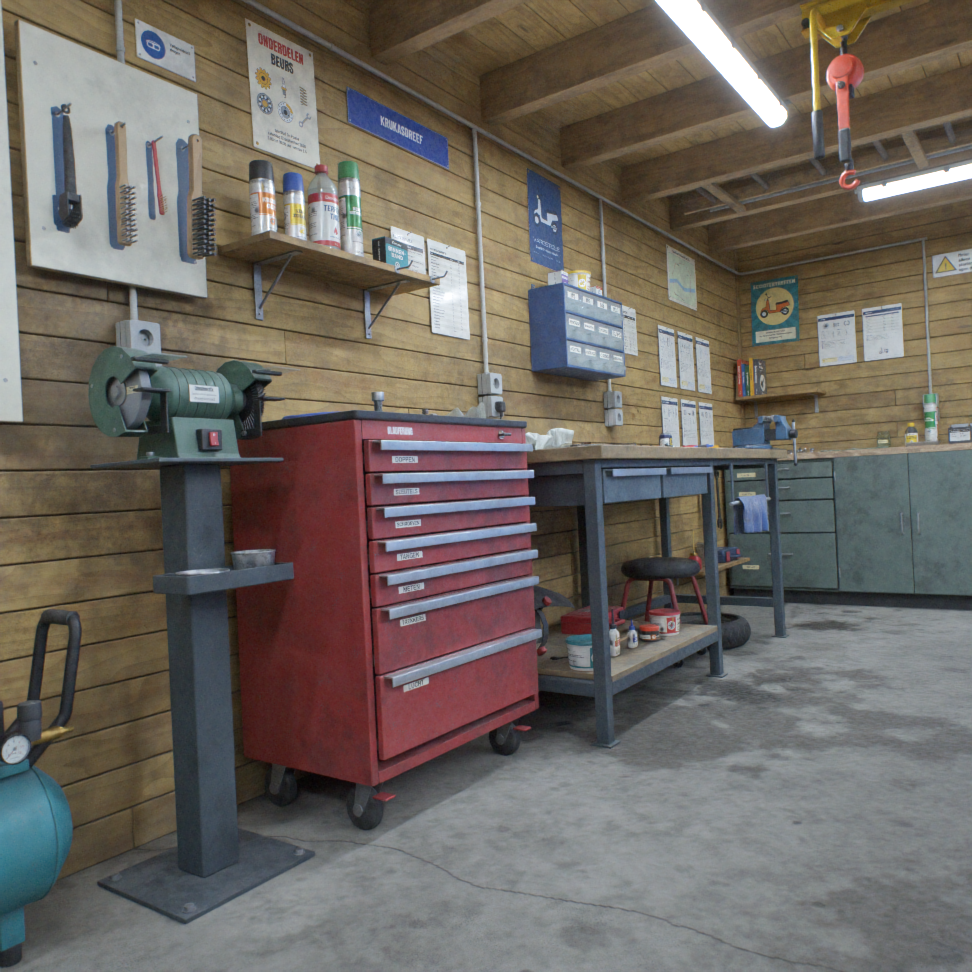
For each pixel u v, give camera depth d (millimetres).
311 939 1440
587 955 1350
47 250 1701
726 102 3157
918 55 2778
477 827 1876
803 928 1399
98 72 1808
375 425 1861
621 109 3410
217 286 2095
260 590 2007
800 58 2996
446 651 2011
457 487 2075
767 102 2918
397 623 1870
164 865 1739
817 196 4137
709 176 3812
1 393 1616
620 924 1438
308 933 1460
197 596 1679
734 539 4995
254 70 2219
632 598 3983
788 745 2334
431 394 2785
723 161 3773
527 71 2969
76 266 1749
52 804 1414
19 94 1679
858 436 5074
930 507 4379
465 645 2075
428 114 2835
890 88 3368
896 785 2005
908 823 1789
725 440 5157
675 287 4583
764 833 1773
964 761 2144
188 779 1687
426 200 2807
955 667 3135
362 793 1879
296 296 2310
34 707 1387
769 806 1915
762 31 2886
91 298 1829
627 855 1700
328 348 2403
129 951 1432
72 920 1549
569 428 3547
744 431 3734
